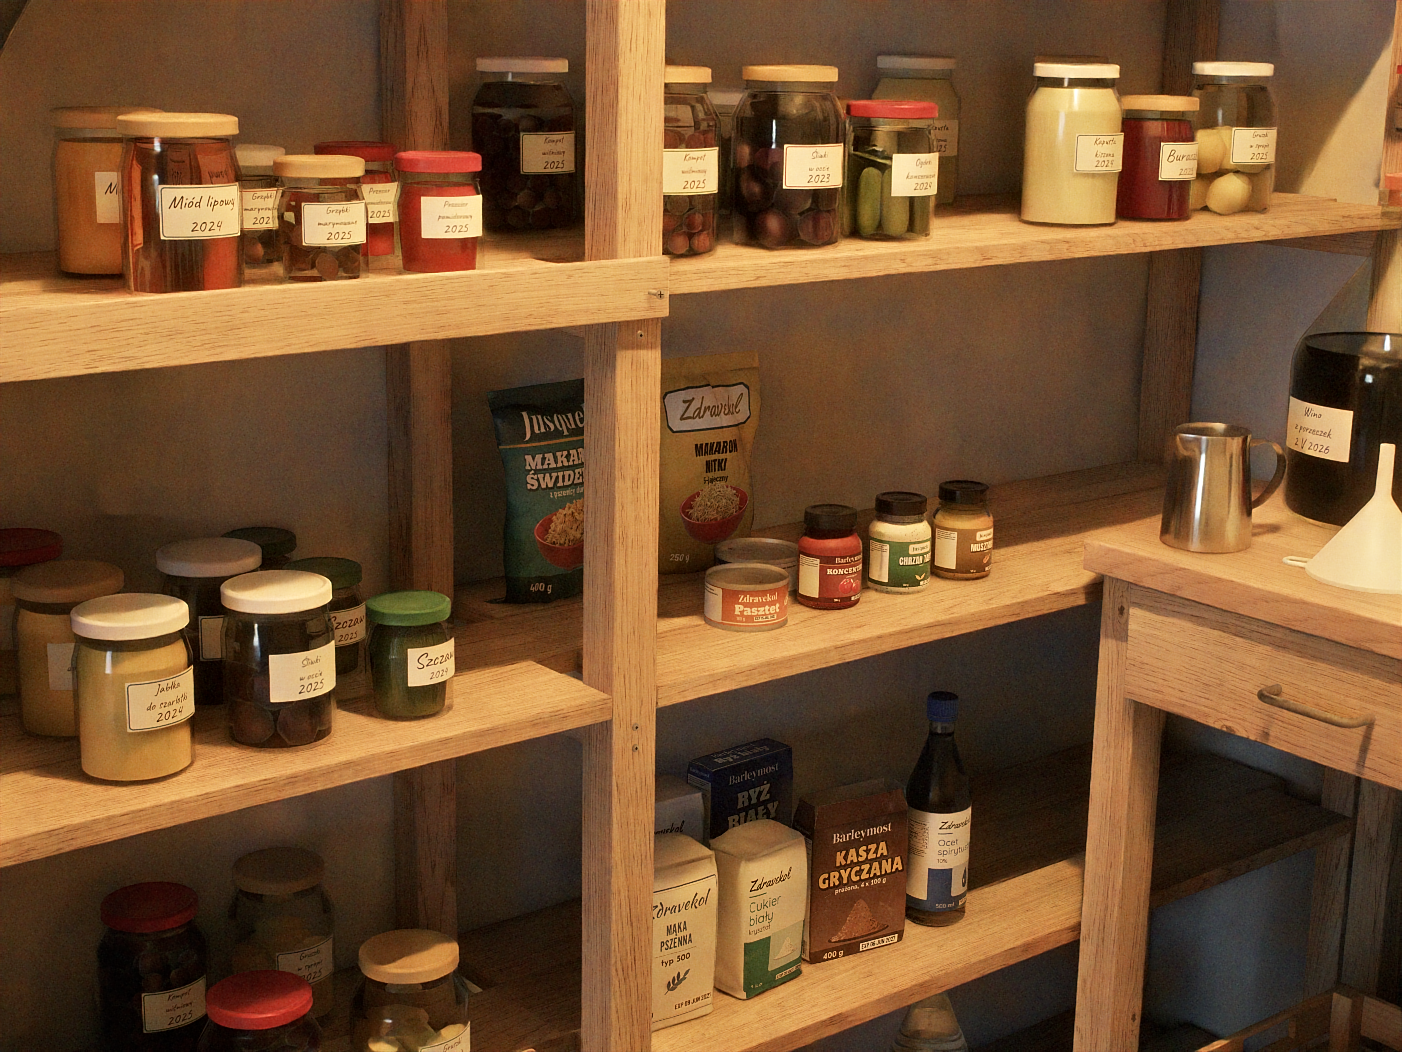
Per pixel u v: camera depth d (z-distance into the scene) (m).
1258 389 2.513
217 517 1.834
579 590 1.967
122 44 1.697
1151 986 2.776
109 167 1.496
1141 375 2.595
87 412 1.740
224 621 1.617
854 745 2.401
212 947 1.917
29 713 1.565
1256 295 2.497
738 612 1.861
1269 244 2.419
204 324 1.387
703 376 2.029
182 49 1.729
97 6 1.678
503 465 1.902
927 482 2.391
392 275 1.576
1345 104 2.368
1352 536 1.878
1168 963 2.747
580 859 2.175
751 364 2.071
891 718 2.431
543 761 2.118
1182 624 1.949
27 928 1.797
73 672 1.545
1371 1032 2.247
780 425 2.231
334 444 1.893
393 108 1.830
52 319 1.321
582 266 1.571
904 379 2.335
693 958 1.894
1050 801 2.459
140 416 1.770
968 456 2.426
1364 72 2.343
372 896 2.018
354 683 1.707
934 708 2.081
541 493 1.914
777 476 2.243
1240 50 2.467
